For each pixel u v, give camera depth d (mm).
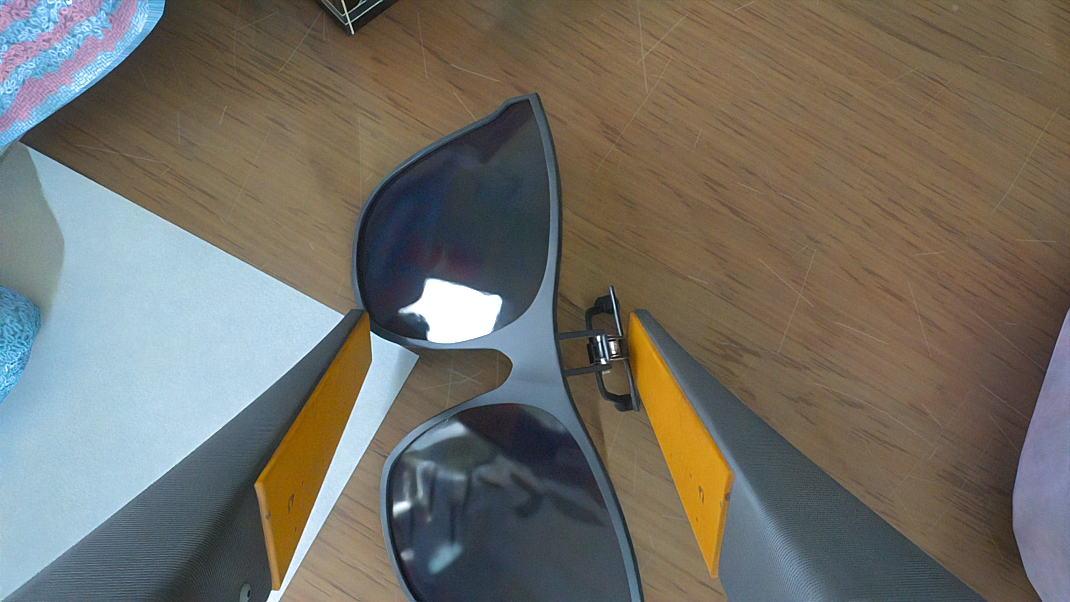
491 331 145
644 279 181
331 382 121
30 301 155
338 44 187
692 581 164
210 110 179
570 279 179
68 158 171
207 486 83
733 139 194
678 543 166
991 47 212
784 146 195
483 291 148
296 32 187
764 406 176
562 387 137
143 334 163
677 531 166
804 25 206
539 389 139
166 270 167
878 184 196
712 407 108
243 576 82
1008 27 215
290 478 97
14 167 169
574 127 189
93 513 153
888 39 208
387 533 153
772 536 78
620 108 192
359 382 145
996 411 183
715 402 110
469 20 194
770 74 201
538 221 149
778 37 204
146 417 159
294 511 99
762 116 197
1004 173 201
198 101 179
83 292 164
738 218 188
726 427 102
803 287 185
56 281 164
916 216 195
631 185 187
